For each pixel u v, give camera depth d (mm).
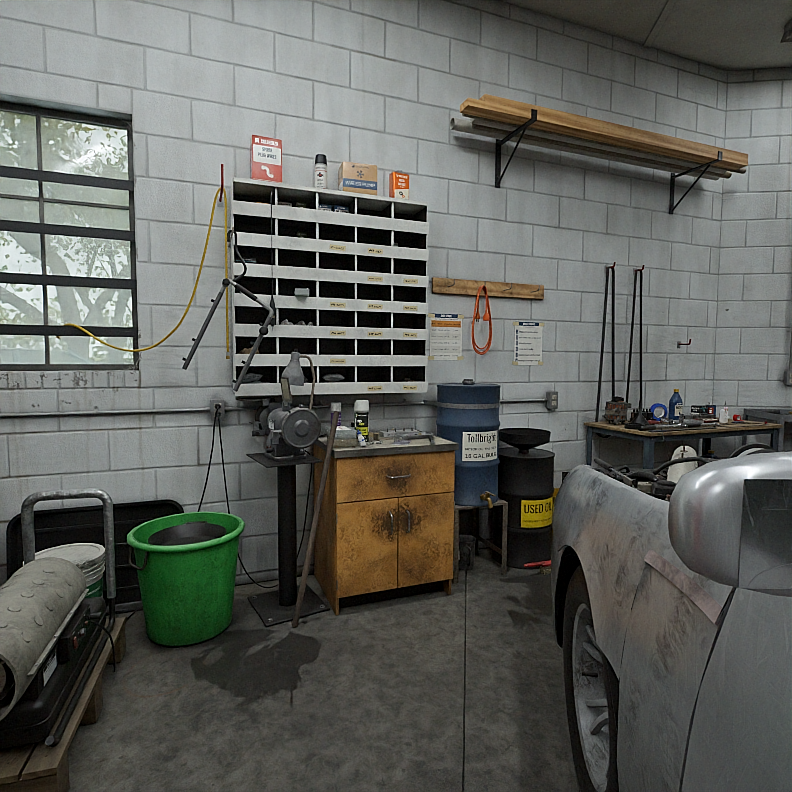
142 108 2398
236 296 2416
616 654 970
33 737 1366
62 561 1727
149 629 2152
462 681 1913
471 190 3057
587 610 1432
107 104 2345
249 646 2139
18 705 1363
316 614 2412
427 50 2896
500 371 3216
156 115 2421
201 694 1830
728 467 410
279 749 1573
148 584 2095
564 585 1679
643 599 890
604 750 1362
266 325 2370
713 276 3851
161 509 2538
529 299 3260
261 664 2013
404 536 2483
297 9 2623
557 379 3382
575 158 3319
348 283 2681
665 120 3577
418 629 2282
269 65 2592
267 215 2446
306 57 2656
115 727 1662
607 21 3223
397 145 2869
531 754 1559
